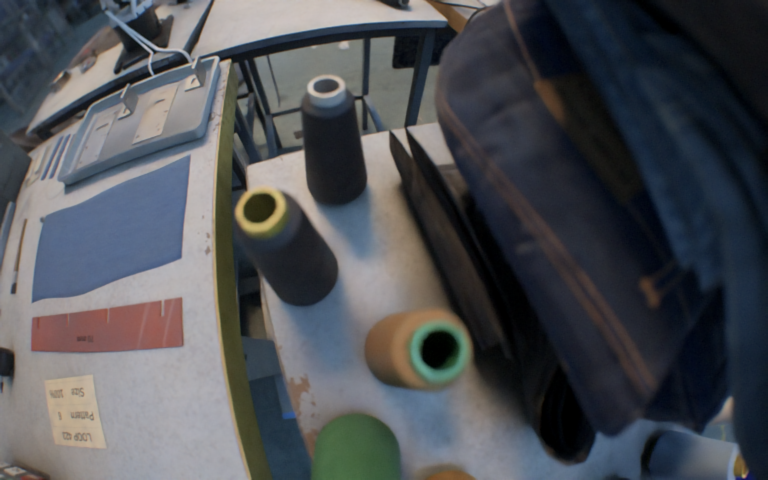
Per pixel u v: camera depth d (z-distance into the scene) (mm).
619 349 69
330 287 195
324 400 178
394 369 103
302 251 135
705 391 56
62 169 216
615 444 159
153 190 229
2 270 164
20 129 608
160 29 388
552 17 100
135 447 132
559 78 106
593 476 148
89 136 257
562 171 95
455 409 179
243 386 190
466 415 178
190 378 166
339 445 119
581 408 145
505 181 106
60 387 134
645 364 63
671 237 64
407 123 696
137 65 351
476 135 116
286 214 120
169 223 215
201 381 166
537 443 166
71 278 181
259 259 124
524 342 176
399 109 1357
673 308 66
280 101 1347
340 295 212
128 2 288
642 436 159
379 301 212
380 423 157
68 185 227
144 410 148
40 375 132
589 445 107
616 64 62
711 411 51
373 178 259
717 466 66
